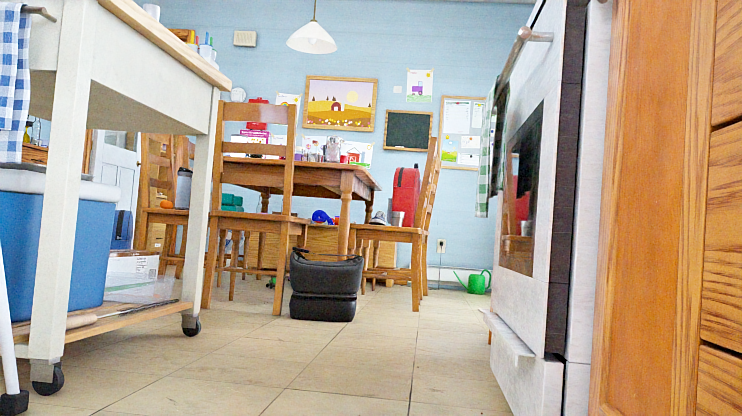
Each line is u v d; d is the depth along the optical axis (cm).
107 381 141.2
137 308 170.1
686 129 64.0
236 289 366.0
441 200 503.7
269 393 141.8
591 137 95.9
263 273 290.5
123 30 146.3
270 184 272.4
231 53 528.2
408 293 429.2
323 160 358.9
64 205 126.7
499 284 153.5
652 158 76.0
